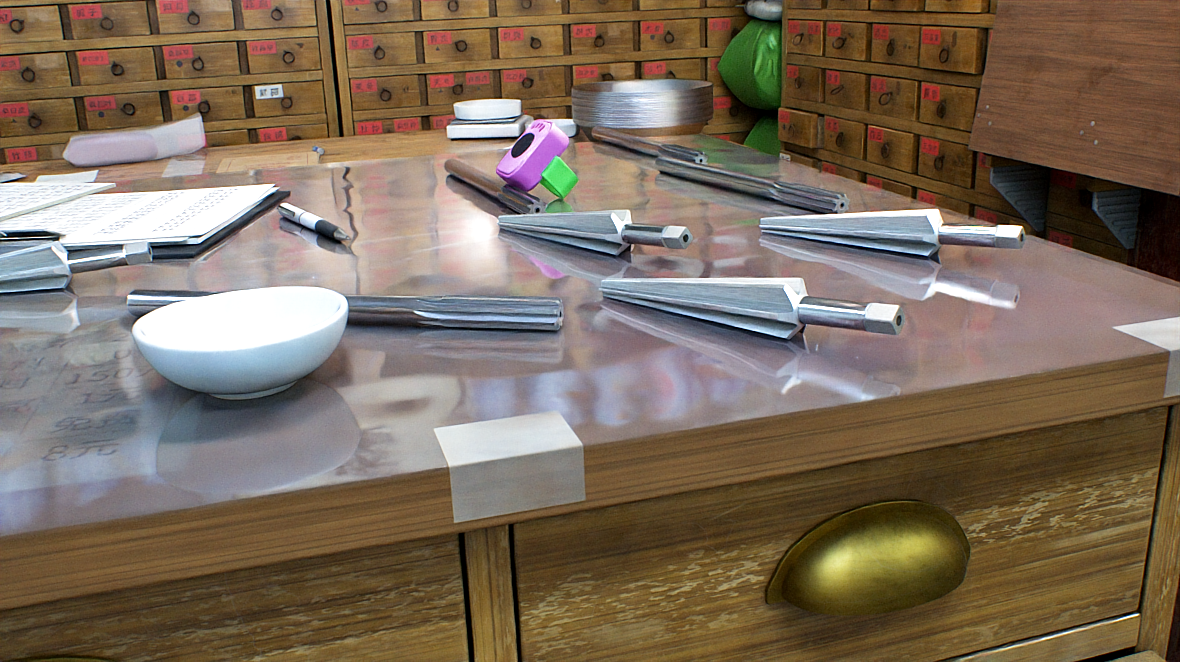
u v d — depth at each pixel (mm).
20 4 2425
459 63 2759
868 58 2297
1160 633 543
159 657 387
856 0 2300
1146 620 537
